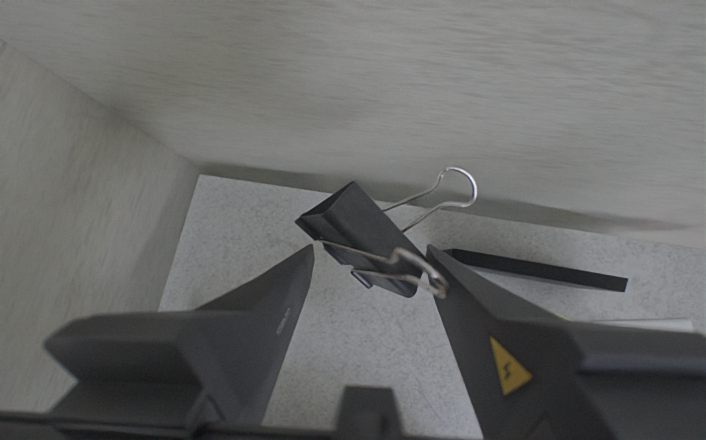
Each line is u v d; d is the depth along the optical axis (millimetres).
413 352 340
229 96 243
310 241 365
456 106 211
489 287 84
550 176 310
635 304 343
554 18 133
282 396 336
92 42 199
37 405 287
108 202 325
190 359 53
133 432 54
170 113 292
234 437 56
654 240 523
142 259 393
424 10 139
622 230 487
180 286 360
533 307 73
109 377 58
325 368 340
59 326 295
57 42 204
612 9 125
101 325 53
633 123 201
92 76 243
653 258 351
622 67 155
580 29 137
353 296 353
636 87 168
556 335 50
